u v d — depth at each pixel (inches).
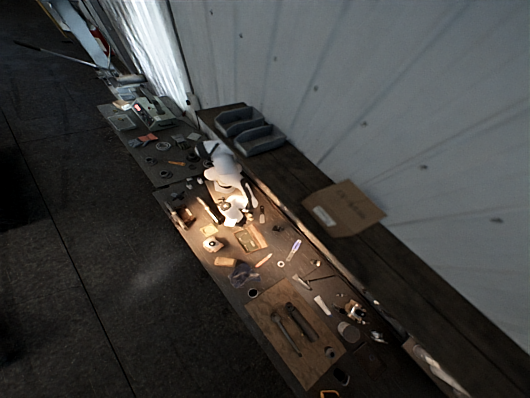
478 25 10.69
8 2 147.27
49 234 71.69
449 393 31.61
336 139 23.14
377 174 22.41
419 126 15.89
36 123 95.70
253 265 47.38
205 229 49.76
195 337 63.72
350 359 40.93
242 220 41.64
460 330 20.39
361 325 44.71
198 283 72.01
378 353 42.41
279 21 20.01
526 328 19.11
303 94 22.84
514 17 9.64
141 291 67.62
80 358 56.58
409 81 14.66
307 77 20.87
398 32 13.43
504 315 20.83
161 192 53.10
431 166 17.22
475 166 14.63
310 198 22.32
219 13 26.33
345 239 23.60
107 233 75.38
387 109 17.13
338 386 38.27
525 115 11.34
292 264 49.21
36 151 87.96
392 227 25.01
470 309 21.79
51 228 72.84
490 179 14.52
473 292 22.18
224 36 28.56
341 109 20.78
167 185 58.48
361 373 40.02
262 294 44.01
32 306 60.59
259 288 44.95
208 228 50.04
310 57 19.82
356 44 15.76
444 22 11.16
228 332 65.97
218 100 44.20
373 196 25.11
